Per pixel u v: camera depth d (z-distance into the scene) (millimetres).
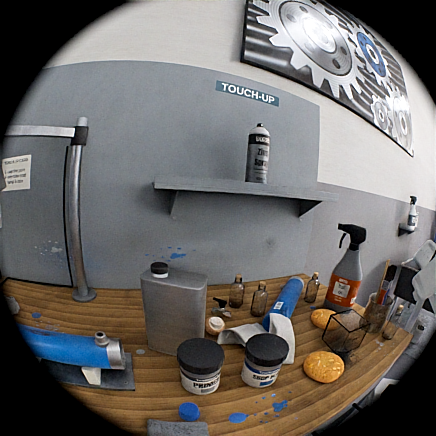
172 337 352
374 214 1059
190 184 486
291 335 404
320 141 800
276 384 297
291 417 211
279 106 688
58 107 416
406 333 368
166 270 357
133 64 479
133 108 517
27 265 447
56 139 439
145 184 576
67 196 488
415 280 169
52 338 215
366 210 1013
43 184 446
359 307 562
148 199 587
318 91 742
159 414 205
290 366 346
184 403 225
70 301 447
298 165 760
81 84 429
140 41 471
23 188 413
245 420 213
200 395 265
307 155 769
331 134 820
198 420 207
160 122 557
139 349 357
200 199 646
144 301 346
